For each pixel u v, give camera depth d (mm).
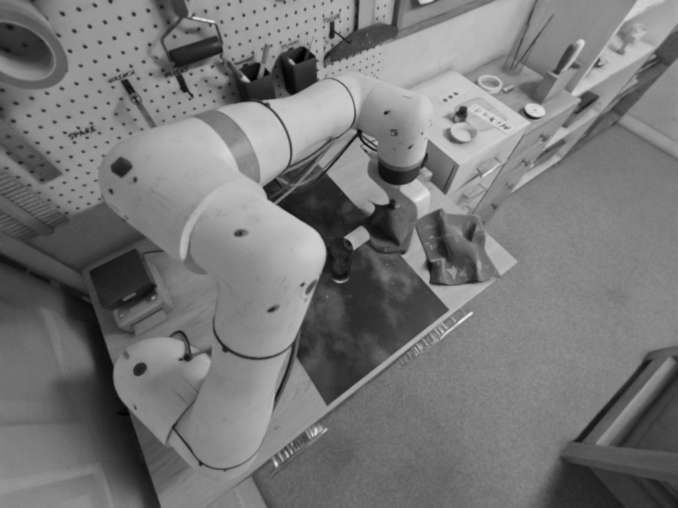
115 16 541
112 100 629
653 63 2100
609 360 1655
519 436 1479
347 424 1494
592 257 1959
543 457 1440
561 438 1478
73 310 903
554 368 1631
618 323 1754
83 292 964
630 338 1714
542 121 1199
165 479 665
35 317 752
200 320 834
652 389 1440
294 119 473
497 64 1381
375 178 820
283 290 293
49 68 483
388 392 1565
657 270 1921
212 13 621
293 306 316
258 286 287
